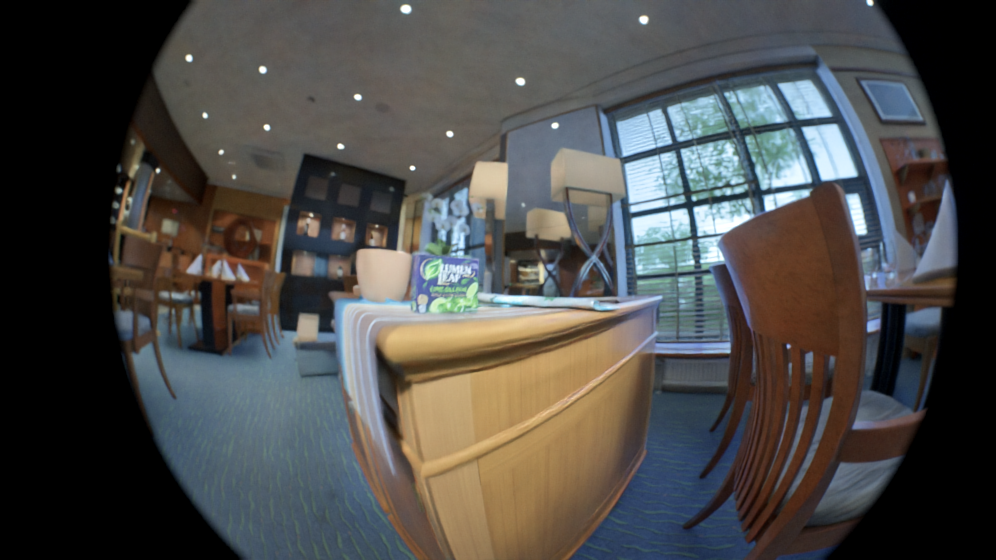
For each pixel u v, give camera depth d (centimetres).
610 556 27.8
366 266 38.4
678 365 143.4
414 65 178.6
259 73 93.5
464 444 19.1
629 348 57.6
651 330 77.6
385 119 252.5
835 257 9.8
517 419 25.5
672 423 102.8
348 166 342.1
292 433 56.4
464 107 255.7
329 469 47.7
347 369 27.6
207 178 181.9
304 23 78.0
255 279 188.4
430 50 164.4
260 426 44.9
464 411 20.2
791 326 16.5
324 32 99.9
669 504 44.4
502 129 284.8
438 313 28.3
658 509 43.7
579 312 35.2
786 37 74.3
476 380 22.2
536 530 23.3
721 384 118.6
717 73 145.7
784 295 17.5
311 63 125.9
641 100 202.5
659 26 131.5
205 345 62.4
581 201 181.9
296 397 90.3
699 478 52.0
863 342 5.8
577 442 35.1
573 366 36.1
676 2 101.2
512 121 276.5
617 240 201.6
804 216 12.8
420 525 18.9
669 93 182.9
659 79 178.4
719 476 48.3
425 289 26.7
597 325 41.4
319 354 140.9
